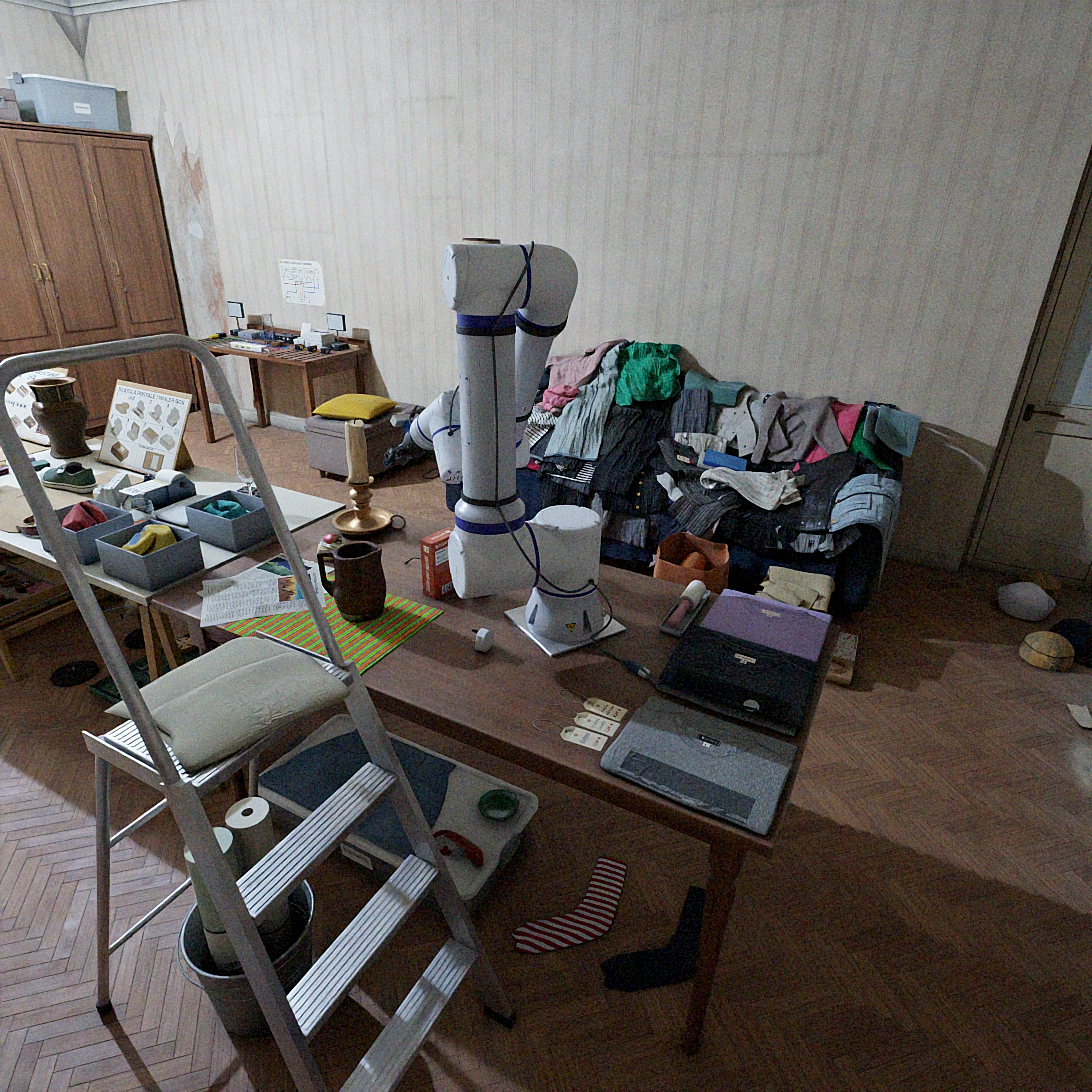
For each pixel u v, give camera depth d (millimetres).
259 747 1156
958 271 3260
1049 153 2961
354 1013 1640
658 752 1347
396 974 1725
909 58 3061
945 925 1882
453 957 1534
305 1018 1195
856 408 3449
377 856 1859
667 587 1969
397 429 4746
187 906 1876
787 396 3743
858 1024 1647
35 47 5061
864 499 2973
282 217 5004
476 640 1649
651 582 1993
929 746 2516
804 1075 1547
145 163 5290
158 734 1053
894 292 3411
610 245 3977
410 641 1695
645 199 3795
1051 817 2232
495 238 4292
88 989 1674
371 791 1361
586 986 1711
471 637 1717
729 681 1509
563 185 3976
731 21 3316
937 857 2082
